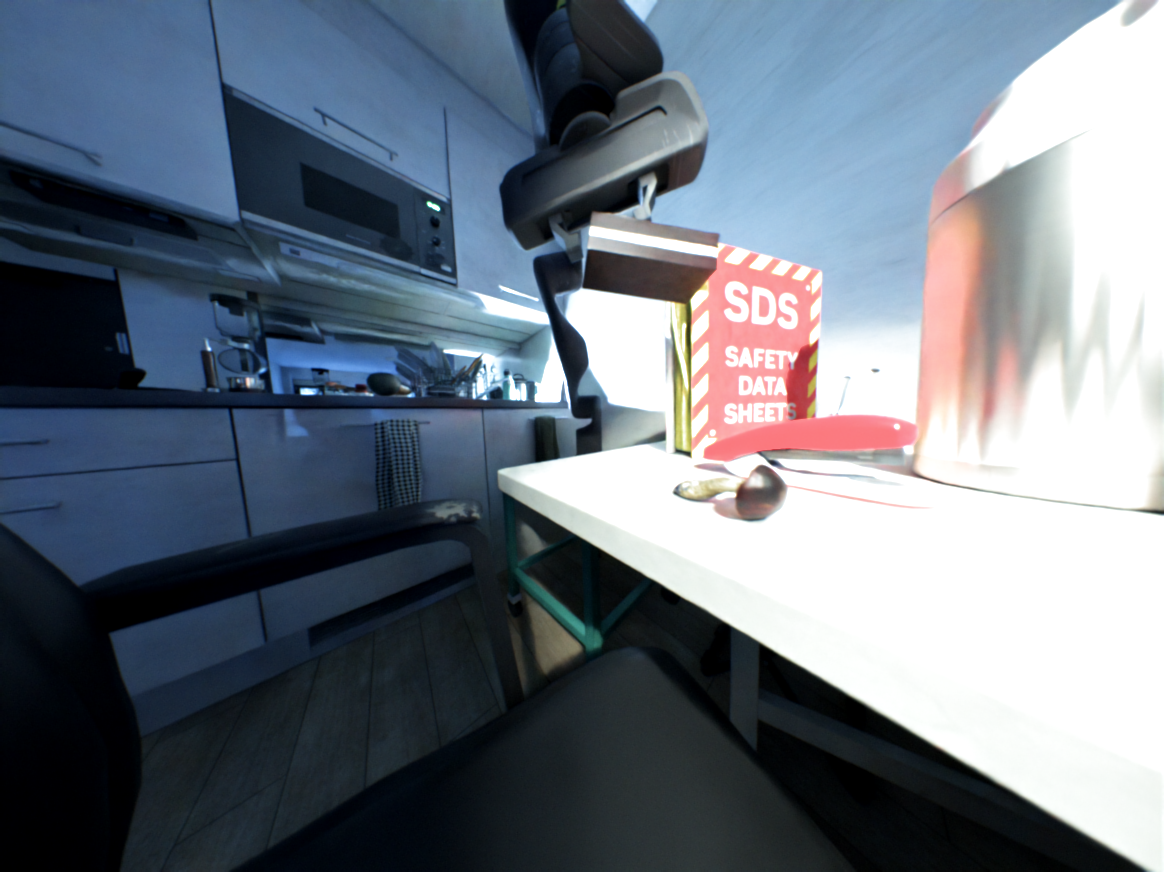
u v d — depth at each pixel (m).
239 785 0.466
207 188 0.670
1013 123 0.143
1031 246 0.139
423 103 0.984
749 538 0.110
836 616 0.068
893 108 0.521
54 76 0.540
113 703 0.128
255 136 0.719
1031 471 0.143
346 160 0.844
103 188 0.552
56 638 0.118
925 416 0.188
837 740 0.404
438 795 0.170
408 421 0.758
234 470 0.578
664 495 0.172
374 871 0.142
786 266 0.337
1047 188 0.134
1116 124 0.119
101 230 0.678
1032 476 0.143
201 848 0.398
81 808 0.108
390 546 0.204
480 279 1.156
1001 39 0.429
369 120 0.881
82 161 0.563
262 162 0.729
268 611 0.620
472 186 1.118
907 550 0.097
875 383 0.570
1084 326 0.128
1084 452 0.131
